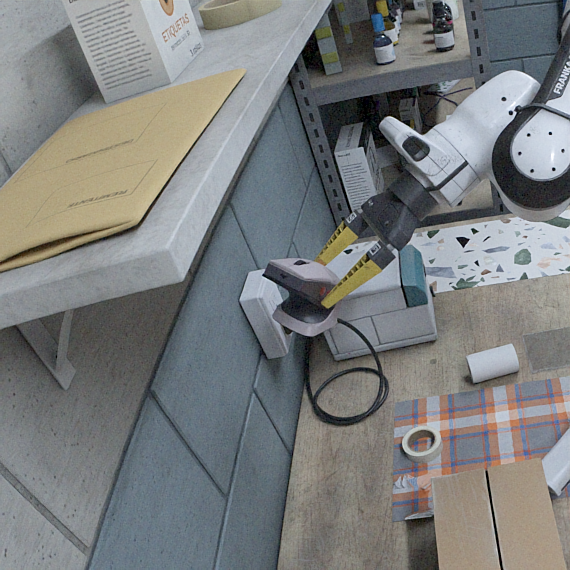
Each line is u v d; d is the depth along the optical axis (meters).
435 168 0.709
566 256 1.287
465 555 0.733
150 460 0.615
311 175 1.352
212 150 0.370
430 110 1.957
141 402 0.617
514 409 1.031
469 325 1.179
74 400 0.502
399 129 0.673
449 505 0.780
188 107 0.416
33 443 0.442
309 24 0.603
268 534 0.888
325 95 1.259
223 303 0.839
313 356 1.172
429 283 1.276
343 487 0.967
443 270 1.300
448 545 0.743
